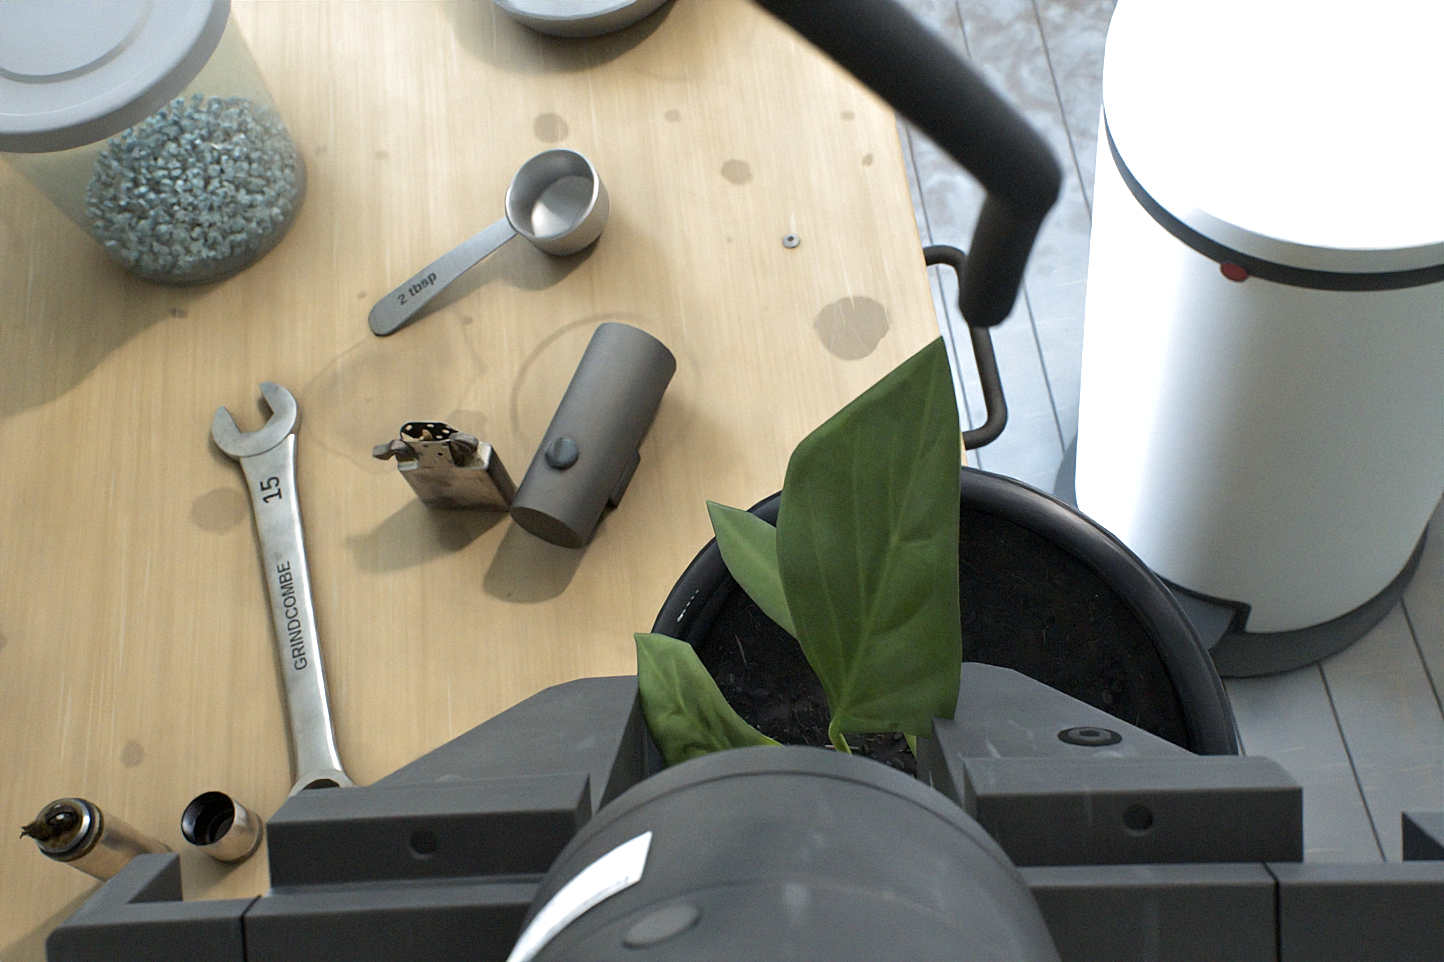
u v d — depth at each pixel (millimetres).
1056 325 1650
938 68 87
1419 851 178
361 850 178
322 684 580
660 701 248
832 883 128
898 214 639
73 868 571
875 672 234
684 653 246
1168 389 1169
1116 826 175
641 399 585
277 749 579
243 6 750
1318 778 1405
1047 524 297
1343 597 1407
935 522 221
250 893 556
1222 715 291
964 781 187
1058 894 165
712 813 145
